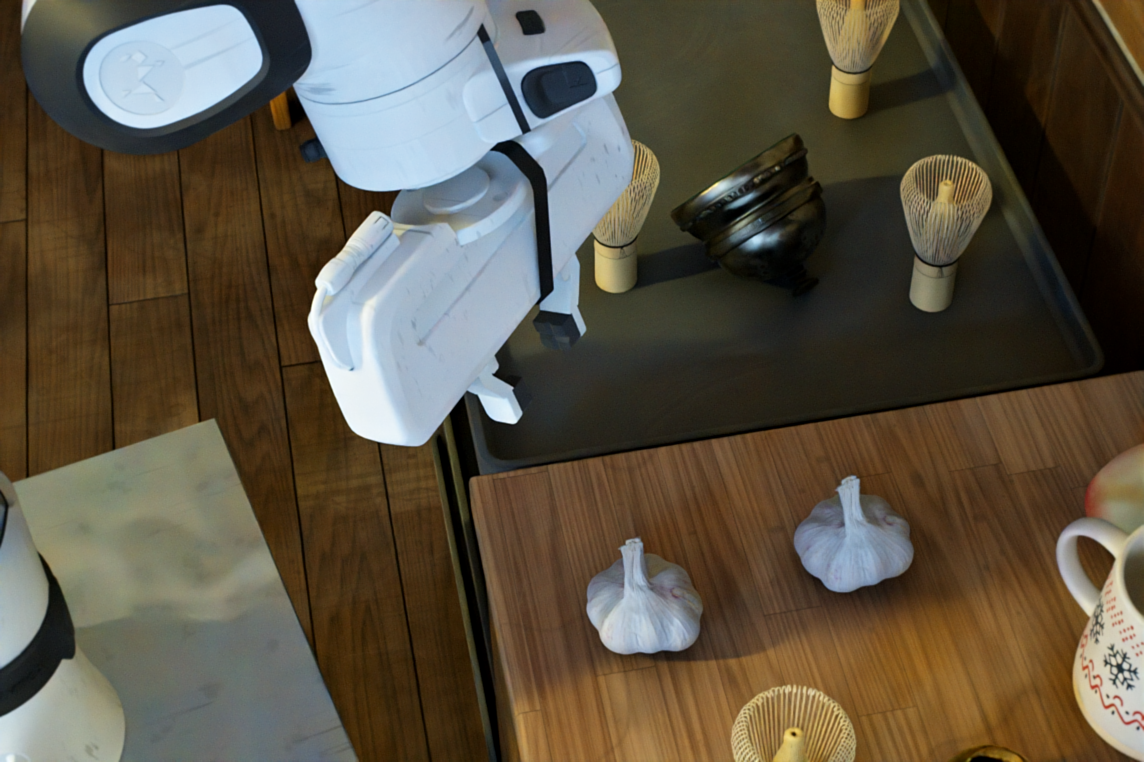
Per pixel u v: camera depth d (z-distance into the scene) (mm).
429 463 2287
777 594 1099
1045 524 1126
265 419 2339
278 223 2563
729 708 1051
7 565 1063
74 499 1360
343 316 845
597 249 1328
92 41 768
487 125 837
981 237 1374
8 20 2870
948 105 1468
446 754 2027
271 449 2308
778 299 1339
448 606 2151
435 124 827
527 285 920
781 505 1141
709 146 1445
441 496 1999
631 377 1296
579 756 1034
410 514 2238
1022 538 1120
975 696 1051
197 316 2455
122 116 792
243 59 783
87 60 775
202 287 2489
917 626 1082
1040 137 1470
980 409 1185
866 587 1100
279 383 2376
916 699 1051
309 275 2497
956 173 1418
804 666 1067
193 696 1250
